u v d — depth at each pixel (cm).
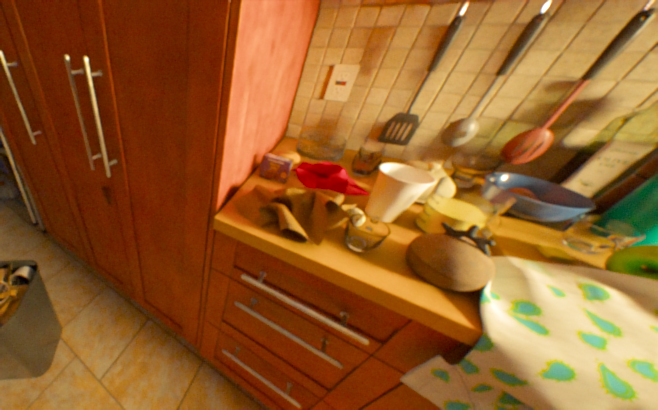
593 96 53.4
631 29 44.6
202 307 83.3
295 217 49.1
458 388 37.9
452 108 66.8
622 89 51.1
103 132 69.3
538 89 57.2
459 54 61.7
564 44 52.6
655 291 33.4
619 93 51.5
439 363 37.8
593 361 29.6
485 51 59.1
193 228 65.3
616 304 33.8
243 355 79.9
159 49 46.4
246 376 87.2
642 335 30.9
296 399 74.3
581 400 29.0
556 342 31.5
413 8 62.6
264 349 70.7
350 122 82.2
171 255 80.4
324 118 86.3
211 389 100.0
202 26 38.9
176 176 60.5
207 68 41.7
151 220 77.5
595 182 53.1
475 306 36.6
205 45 40.1
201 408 94.9
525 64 56.6
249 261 57.8
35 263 95.9
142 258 95.0
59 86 73.0
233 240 56.7
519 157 59.3
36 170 120.7
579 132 56.6
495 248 45.1
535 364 30.7
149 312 128.0
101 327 121.7
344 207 48.0
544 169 62.2
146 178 68.5
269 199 52.8
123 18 47.9
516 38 55.7
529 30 50.8
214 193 54.7
